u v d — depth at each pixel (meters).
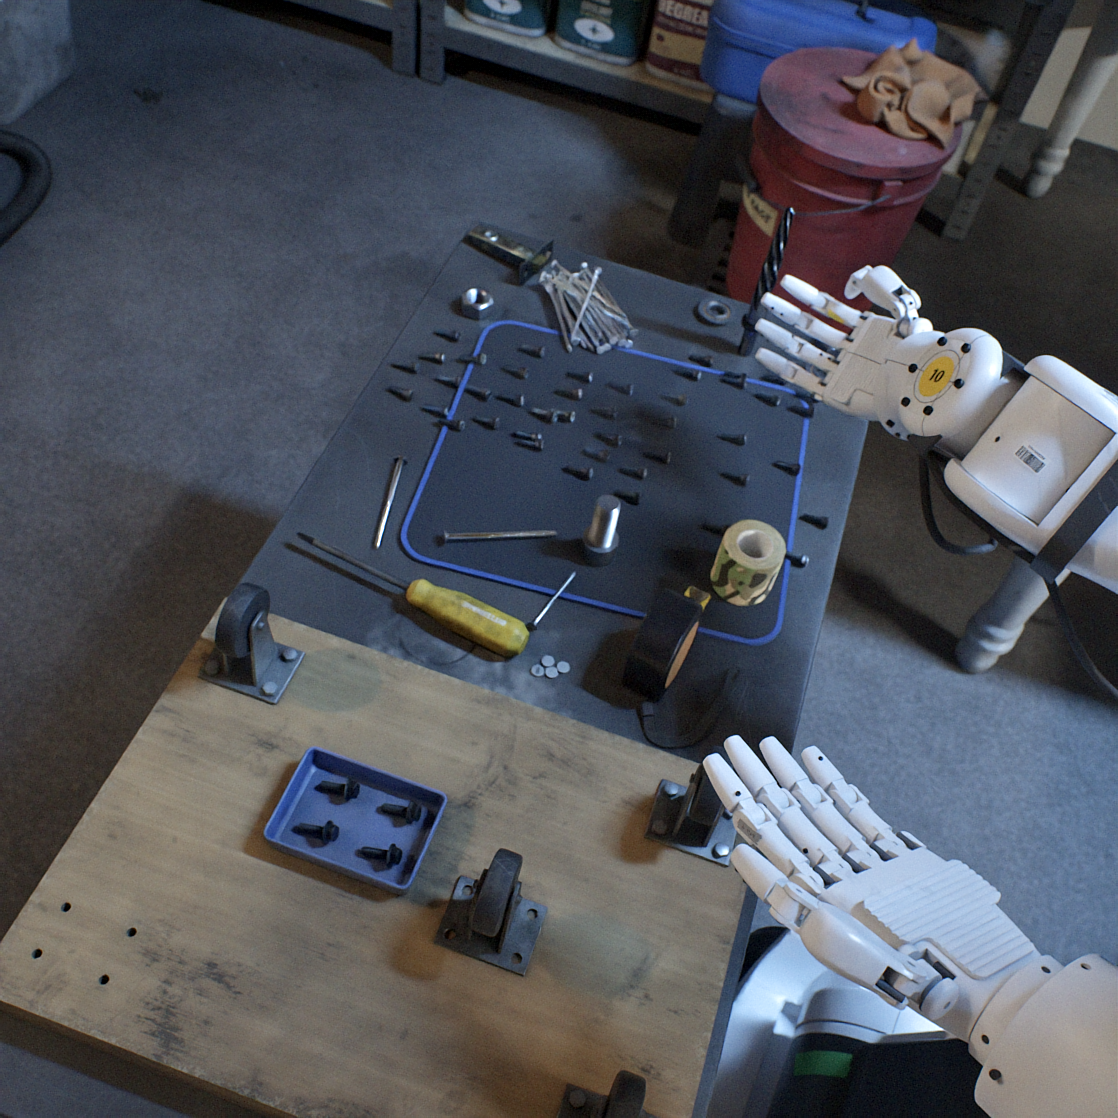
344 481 0.968
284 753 0.775
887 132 1.714
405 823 0.753
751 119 2.077
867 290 0.858
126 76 2.388
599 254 2.237
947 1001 0.468
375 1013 0.683
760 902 1.488
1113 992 0.442
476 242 1.168
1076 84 2.327
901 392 0.759
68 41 2.313
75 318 1.955
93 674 1.561
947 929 0.497
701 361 1.110
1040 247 2.439
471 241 1.170
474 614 0.870
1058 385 0.655
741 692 0.893
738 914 0.748
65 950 0.682
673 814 0.781
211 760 0.765
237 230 2.144
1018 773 1.654
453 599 0.875
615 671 0.890
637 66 2.401
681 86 2.377
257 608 0.761
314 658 0.821
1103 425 0.652
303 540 0.926
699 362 1.112
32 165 2.123
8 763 1.471
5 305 1.953
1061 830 1.608
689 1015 0.705
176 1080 0.680
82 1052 0.683
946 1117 0.816
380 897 0.724
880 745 1.653
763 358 0.927
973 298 2.305
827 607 1.790
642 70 2.395
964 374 0.712
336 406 1.911
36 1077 0.672
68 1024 0.658
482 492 0.974
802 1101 0.932
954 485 0.693
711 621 0.924
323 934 0.706
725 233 2.131
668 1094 0.676
